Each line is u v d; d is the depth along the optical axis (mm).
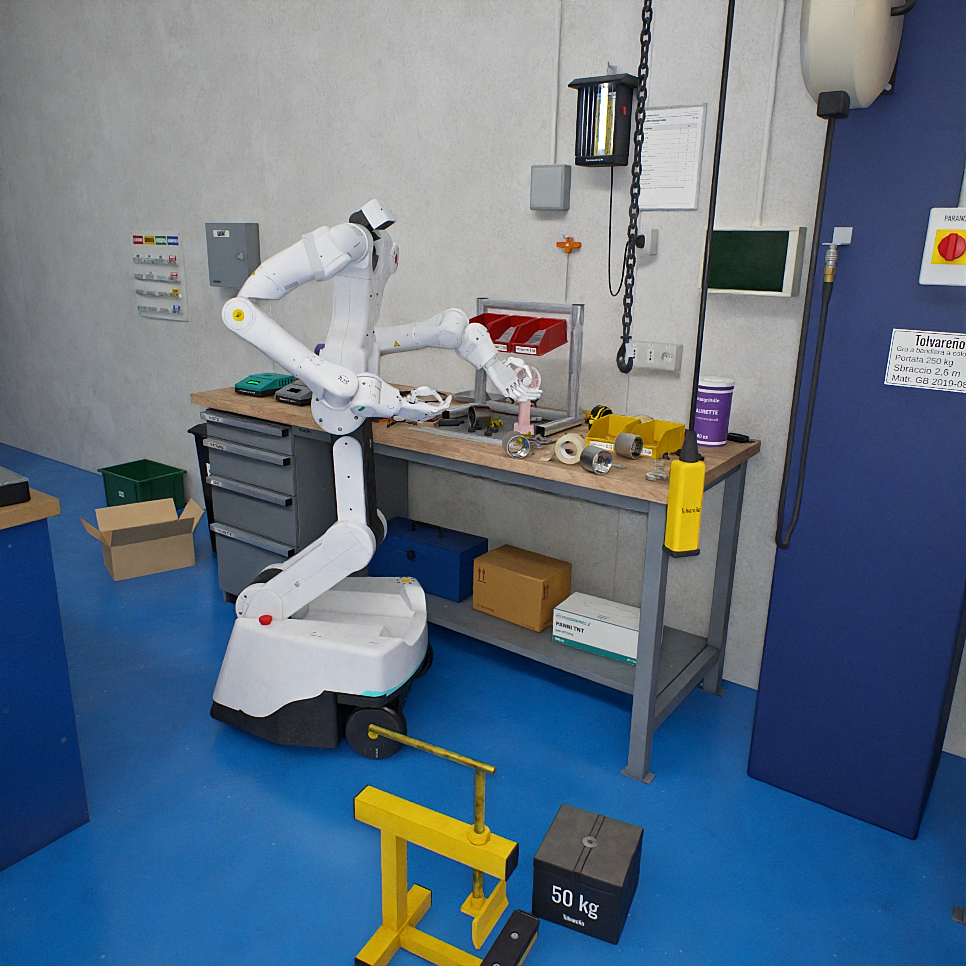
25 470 5259
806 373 2021
